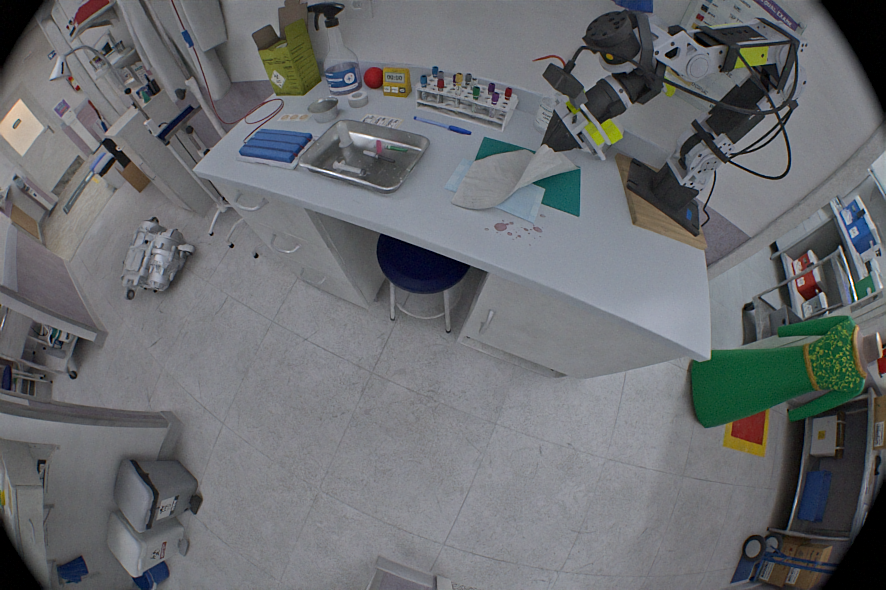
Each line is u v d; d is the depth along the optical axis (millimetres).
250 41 585
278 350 1198
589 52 396
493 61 509
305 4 446
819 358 410
